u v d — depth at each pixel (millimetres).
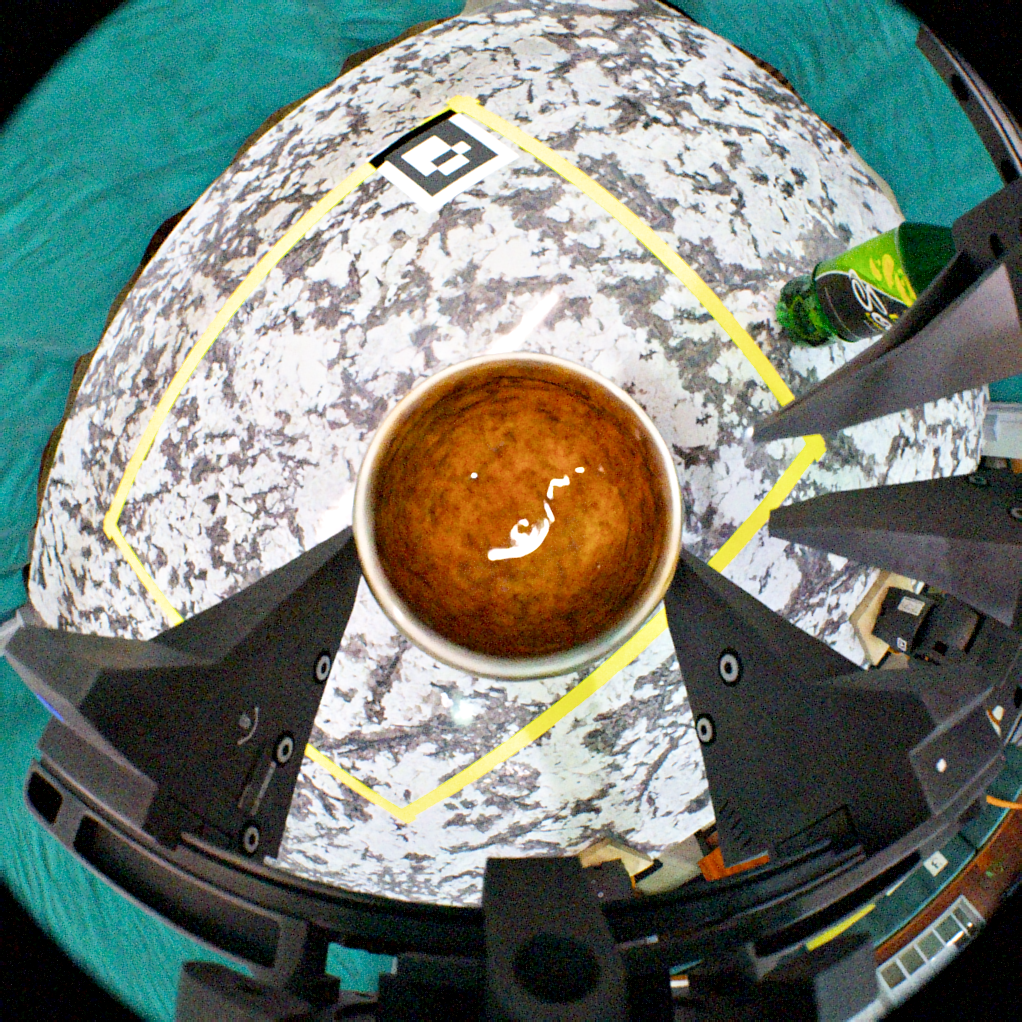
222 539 274
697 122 234
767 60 206
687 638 86
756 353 267
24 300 121
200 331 250
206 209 231
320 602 76
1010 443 458
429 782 310
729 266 257
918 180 184
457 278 255
